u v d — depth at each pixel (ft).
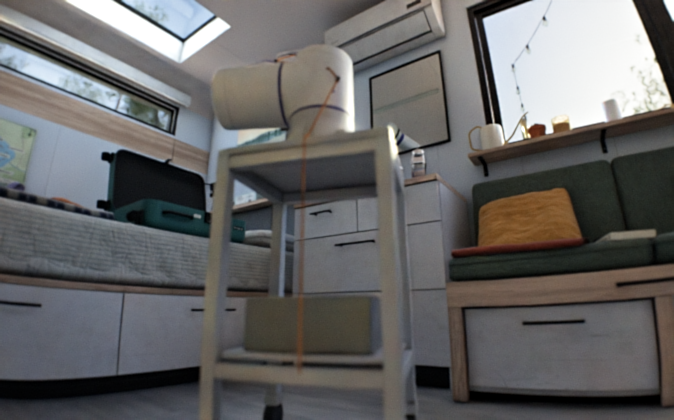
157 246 4.104
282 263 3.032
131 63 8.456
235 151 2.331
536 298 3.206
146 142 8.725
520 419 2.751
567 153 4.966
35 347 2.808
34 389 2.877
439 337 4.059
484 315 3.502
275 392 2.711
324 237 5.356
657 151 4.079
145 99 9.077
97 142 7.667
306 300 2.128
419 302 4.291
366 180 2.864
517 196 4.656
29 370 2.715
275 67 2.690
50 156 6.765
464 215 5.407
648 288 2.697
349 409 3.297
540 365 3.107
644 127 4.319
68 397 3.132
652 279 2.607
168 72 9.153
